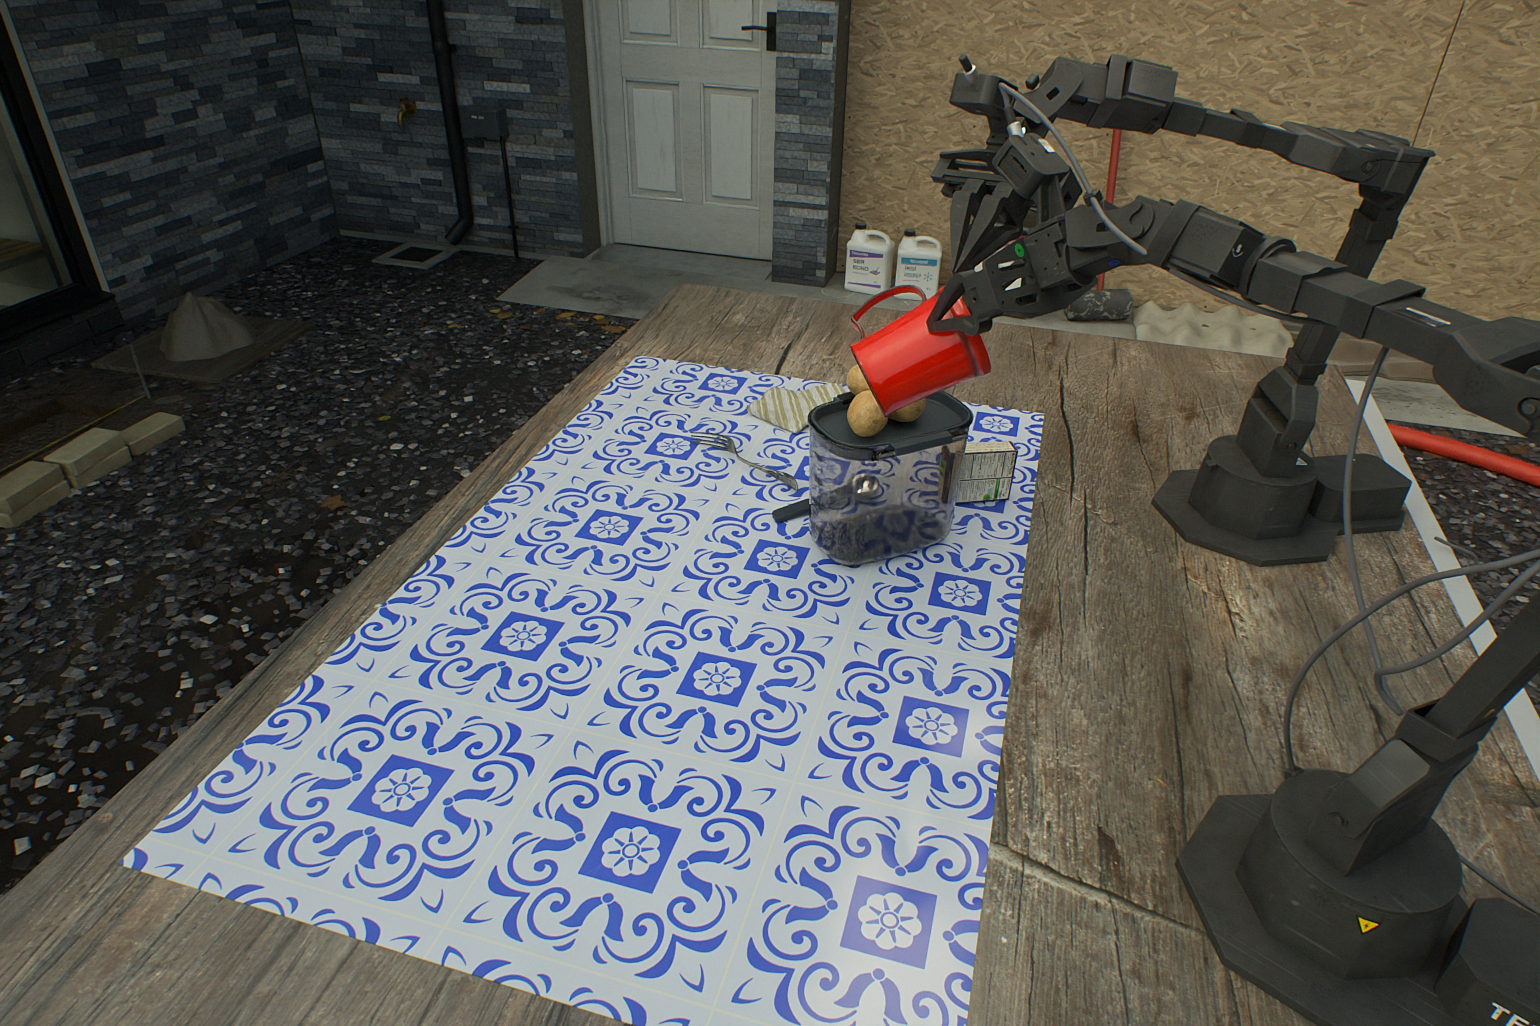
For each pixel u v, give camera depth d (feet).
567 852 2.516
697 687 3.042
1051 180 2.562
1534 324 1.797
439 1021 2.141
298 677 3.047
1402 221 12.500
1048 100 3.025
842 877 2.470
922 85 13.269
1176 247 2.187
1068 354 5.306
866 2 12.936
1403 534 3.869
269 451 10.152
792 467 4.205
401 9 14.051
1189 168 12.875
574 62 13.975
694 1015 2.161
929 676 3.107
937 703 3.005
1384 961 2.203
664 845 2.540
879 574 3.563
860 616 3.356
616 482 4.069
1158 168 12.979
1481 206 12.174
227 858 2.478
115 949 2.267
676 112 14.593
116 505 9.250
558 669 3.098
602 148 15.057
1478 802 2.724
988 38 12.751
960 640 3.260
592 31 14.128
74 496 9.367
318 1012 2.152
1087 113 3.130
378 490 9.575
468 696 2.987
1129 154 12.990
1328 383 5.060
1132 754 2.849
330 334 12.793
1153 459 4.340
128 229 12.567
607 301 13.939
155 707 7.031
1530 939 2.169
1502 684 1.857
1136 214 2.361
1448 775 2.111
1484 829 2.645
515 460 4.212
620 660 3.140
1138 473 4.232
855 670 3.124
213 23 13.304
